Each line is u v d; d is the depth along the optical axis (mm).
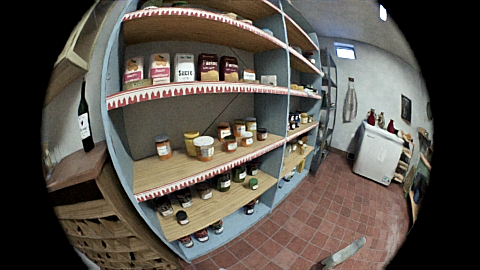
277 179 931
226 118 849
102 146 289
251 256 667
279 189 1303
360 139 1430
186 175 437
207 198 730
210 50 631
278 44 559
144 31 265
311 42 896
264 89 573
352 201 949
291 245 712
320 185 1394
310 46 1010
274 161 929
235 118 898
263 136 735
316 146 1898
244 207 980
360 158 1313
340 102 1903
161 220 530
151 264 326
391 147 739
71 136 169
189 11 243
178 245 624
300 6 861
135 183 350
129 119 461
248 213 984
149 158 539
